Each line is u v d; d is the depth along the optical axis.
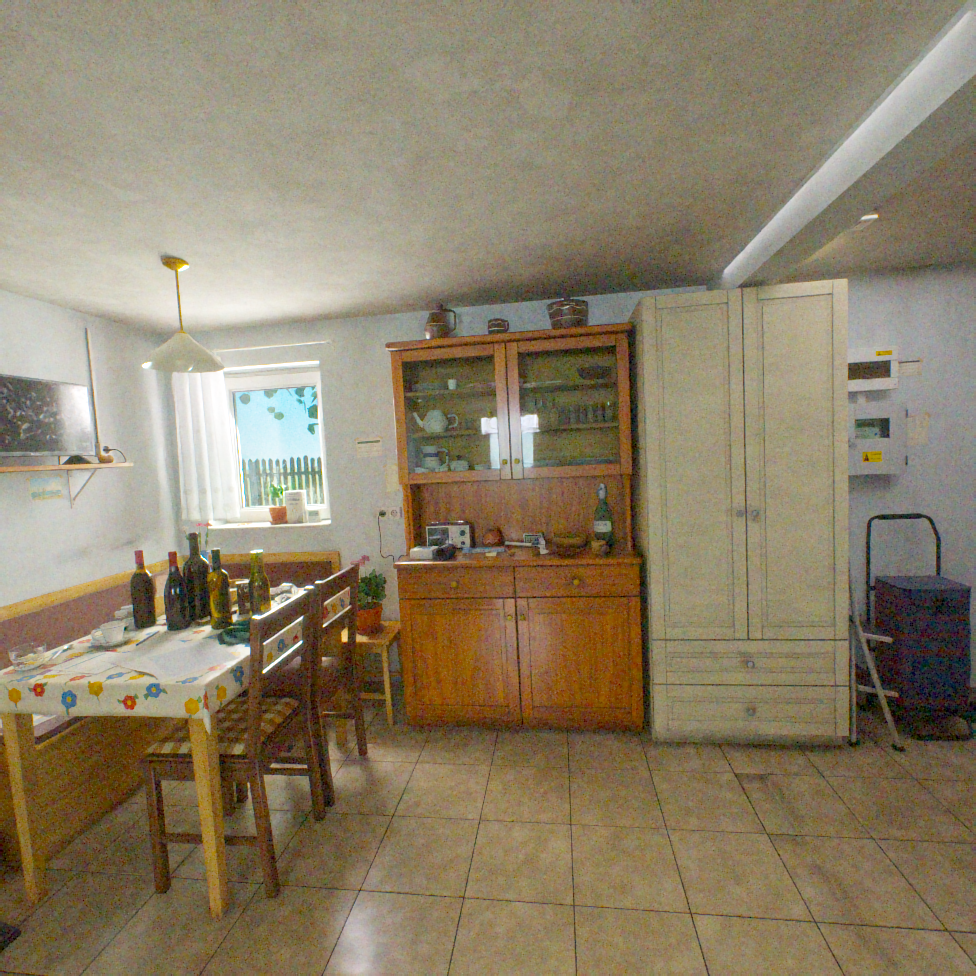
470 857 1.741
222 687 1.524
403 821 1.929
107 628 1.805
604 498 2.595
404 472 2.564
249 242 1.813
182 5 0.869
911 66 1.093
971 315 2.444
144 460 2.852
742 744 2.304
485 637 2.451
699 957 1.365
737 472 2.165
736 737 2.310
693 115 1.233
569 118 1.220
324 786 2.023
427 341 2.481
